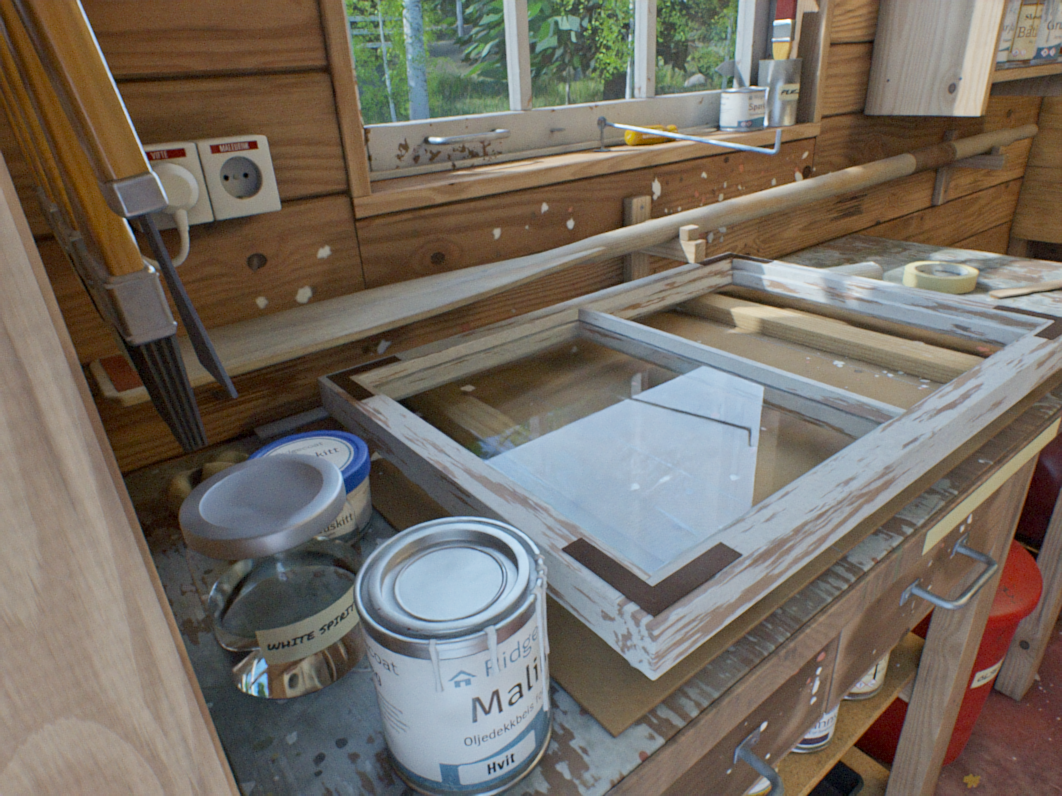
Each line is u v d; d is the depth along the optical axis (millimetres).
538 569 365
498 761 366
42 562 146
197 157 632
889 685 984
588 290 1053
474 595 359
